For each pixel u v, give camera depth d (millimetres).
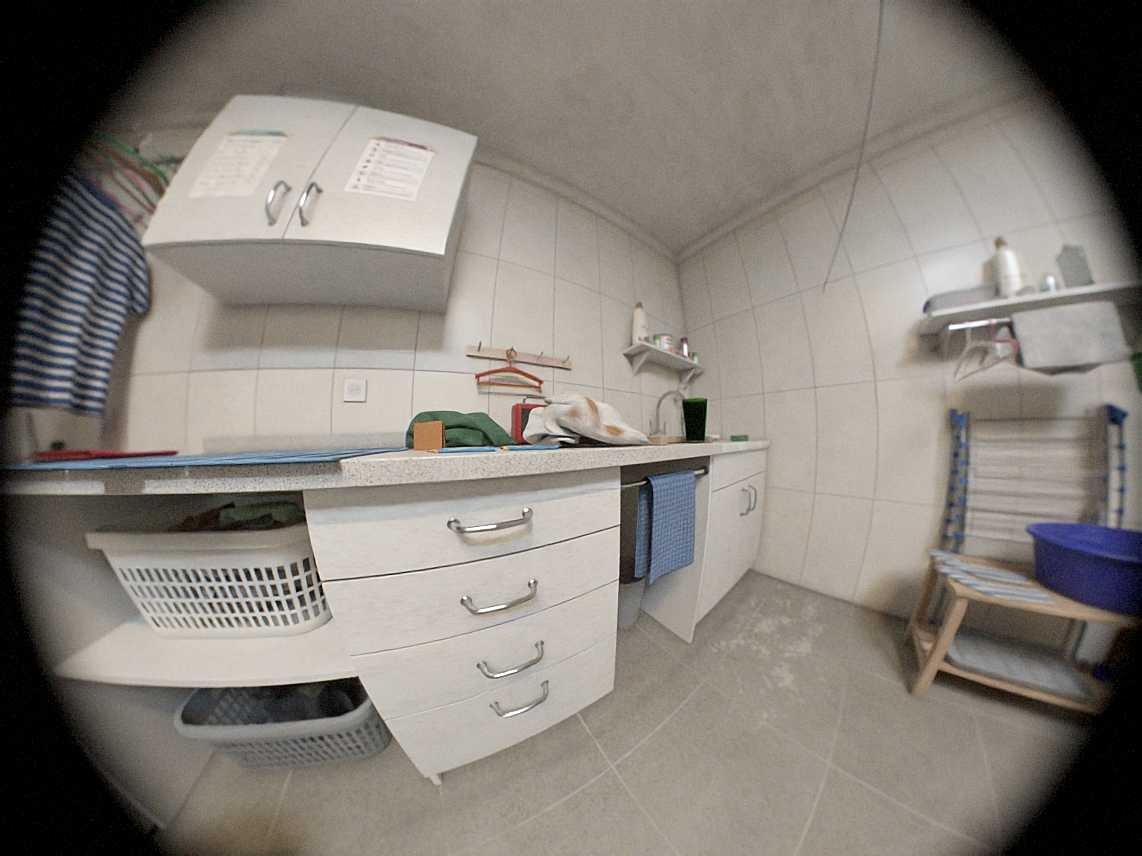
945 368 388
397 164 341
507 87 414
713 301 1391
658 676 620
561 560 419
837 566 787
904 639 370
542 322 988
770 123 444
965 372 321
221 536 150
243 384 362
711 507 750
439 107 431
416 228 413
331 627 283
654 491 551
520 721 356
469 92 403
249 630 167
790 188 729
